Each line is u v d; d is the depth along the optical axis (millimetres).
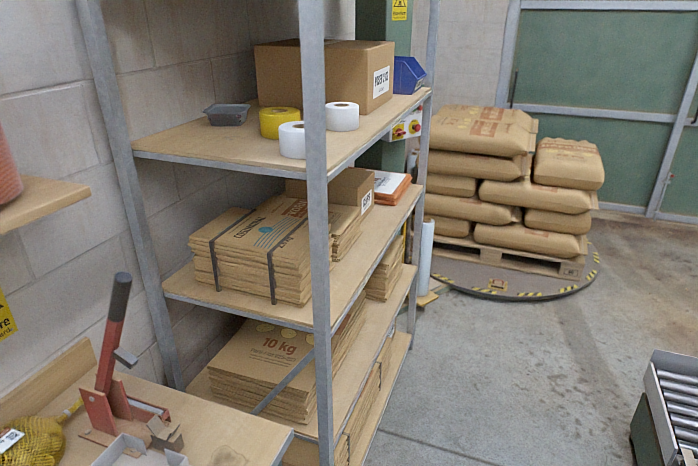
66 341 1157
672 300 3052
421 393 2329
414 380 2408
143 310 1395
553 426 2152
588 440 2085
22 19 936
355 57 1420
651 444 1809
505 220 3096
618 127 4032
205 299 1341
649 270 3388
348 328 1738
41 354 1097
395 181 2061
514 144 2849
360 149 1203
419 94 1817
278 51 1499
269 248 1261
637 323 2836
